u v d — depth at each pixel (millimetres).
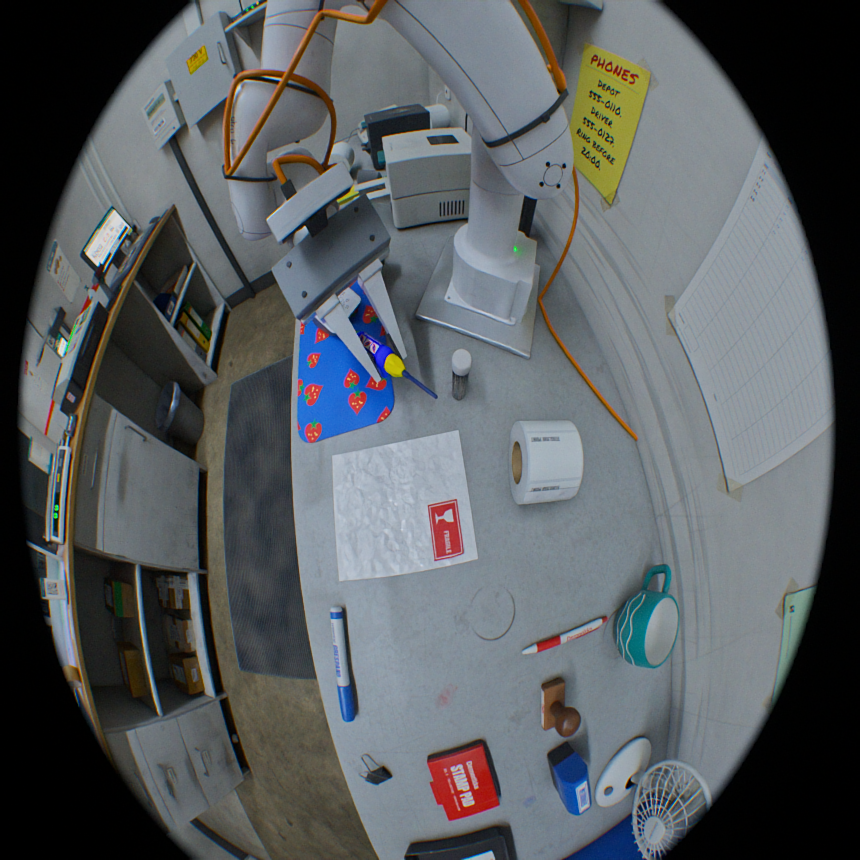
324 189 187
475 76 99
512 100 109
